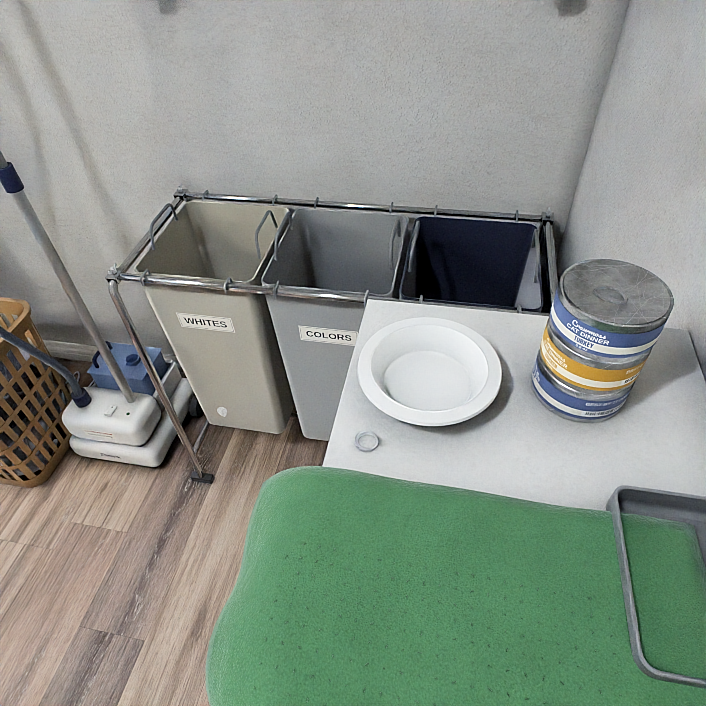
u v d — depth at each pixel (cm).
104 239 156.4
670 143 66.2
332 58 108.1
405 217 121.1
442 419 44.9
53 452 168.6
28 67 122.4
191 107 121.6
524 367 52.5
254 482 162.4
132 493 161.6
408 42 103.3
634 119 81.7
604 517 39.8
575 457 45.2
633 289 41.8
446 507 41.3
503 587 37.1
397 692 33.2
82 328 189.5
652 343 41.2
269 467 165.9
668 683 32.1
